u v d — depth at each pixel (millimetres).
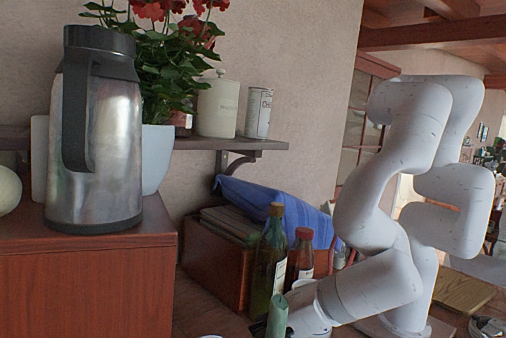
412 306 732
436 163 681
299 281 753
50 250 354
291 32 1143
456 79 608
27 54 643
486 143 6720
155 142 513
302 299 514
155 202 521
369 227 452
